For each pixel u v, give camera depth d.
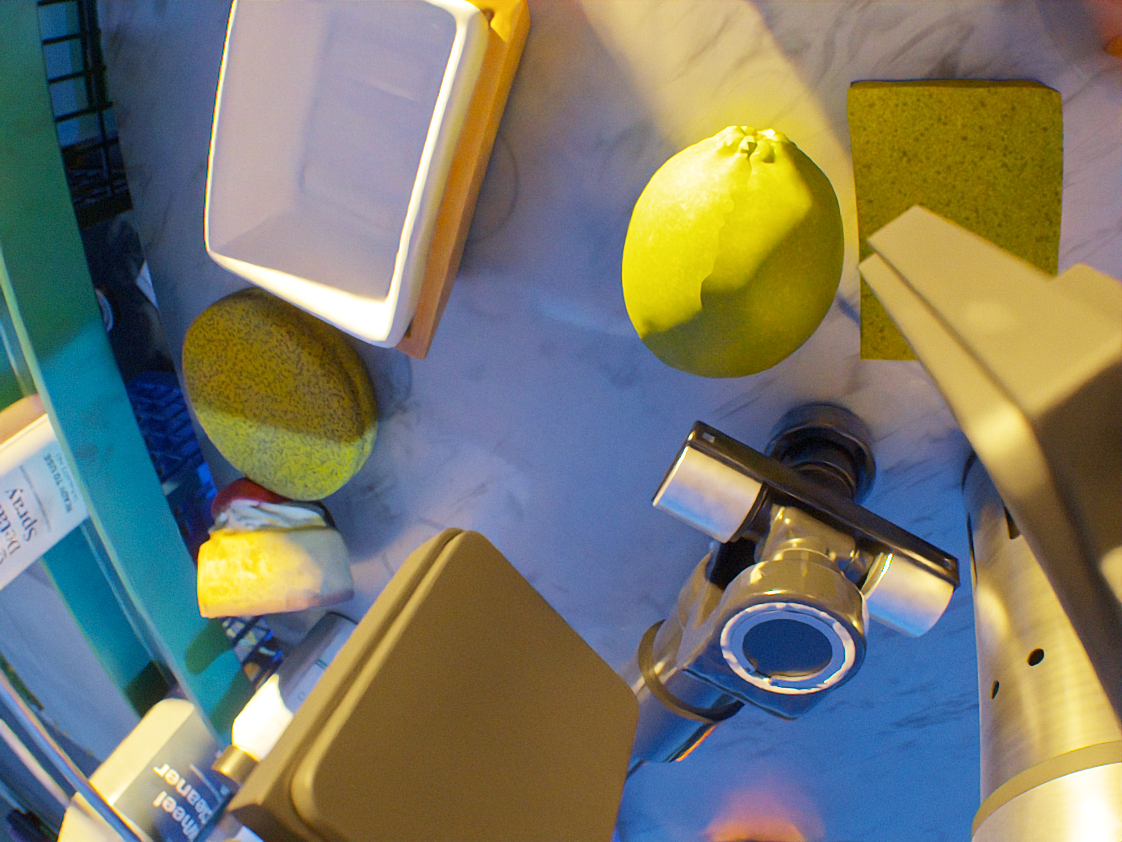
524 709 0.066
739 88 0.202
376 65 0.208
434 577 0.067
